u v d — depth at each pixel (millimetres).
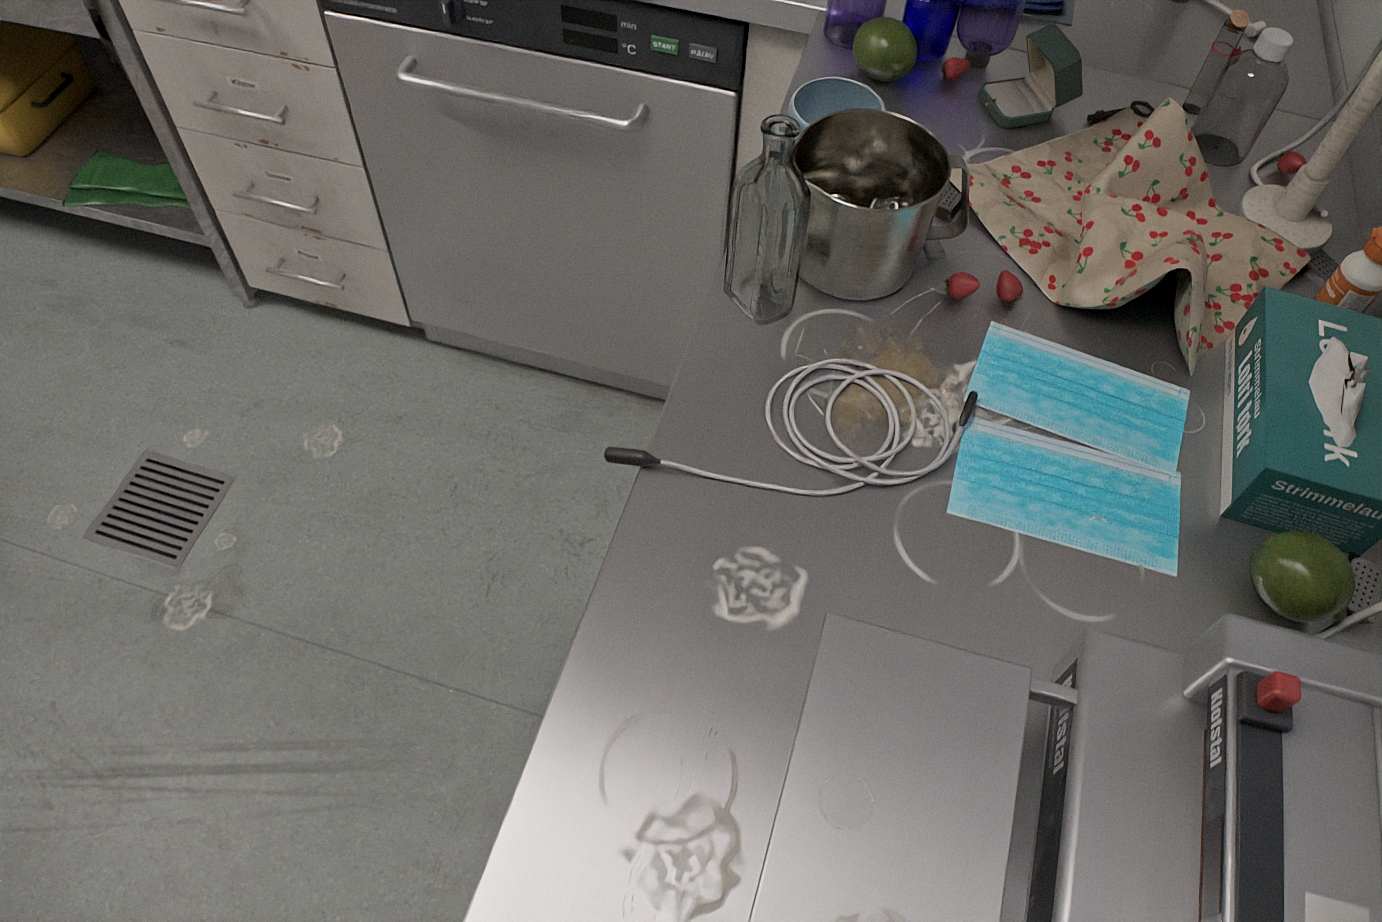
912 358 828
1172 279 891
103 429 1844
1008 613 701
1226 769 508
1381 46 880
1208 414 806
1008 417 797
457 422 1877
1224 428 794
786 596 703
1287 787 501
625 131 1292
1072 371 824
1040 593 710
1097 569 723
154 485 1778
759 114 1279
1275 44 879
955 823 543
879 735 570
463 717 1563
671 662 674
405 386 1921
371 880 1422
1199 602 710
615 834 610
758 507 743
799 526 735
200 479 1788
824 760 561
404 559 1714
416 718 1559
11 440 1824
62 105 2018
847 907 517
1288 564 670
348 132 1518
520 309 1741
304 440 1844
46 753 1503
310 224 1730
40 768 1490
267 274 1894
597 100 1324
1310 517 717
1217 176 974
